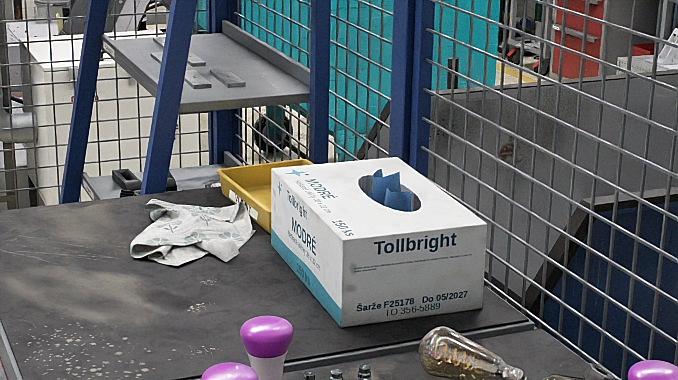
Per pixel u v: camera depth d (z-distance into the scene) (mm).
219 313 1732
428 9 1994
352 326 1699
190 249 1947
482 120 1861
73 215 2101
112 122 4165
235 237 1998
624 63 5887
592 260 2331
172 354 1608
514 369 1526
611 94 3214
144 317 1715
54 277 1843
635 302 2405
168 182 2796
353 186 1866
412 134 2071
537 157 3184
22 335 1653
